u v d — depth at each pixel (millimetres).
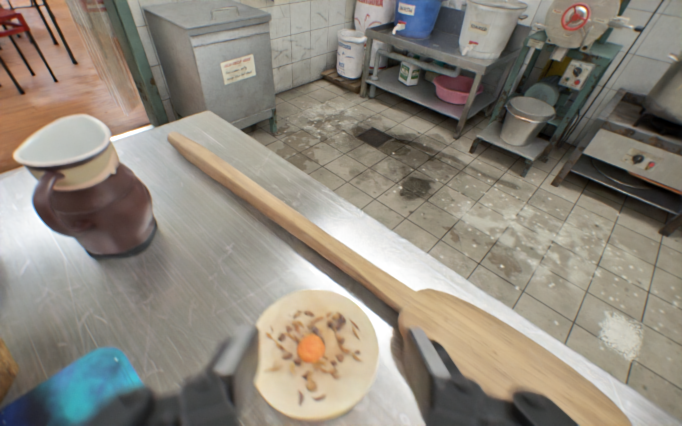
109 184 303
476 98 2339
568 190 1851
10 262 345
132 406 88
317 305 290
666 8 1646
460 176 1889
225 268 355
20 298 316
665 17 1663
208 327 306
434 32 2409
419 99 2271
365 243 393
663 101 1496
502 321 312
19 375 267
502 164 2006
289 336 269
